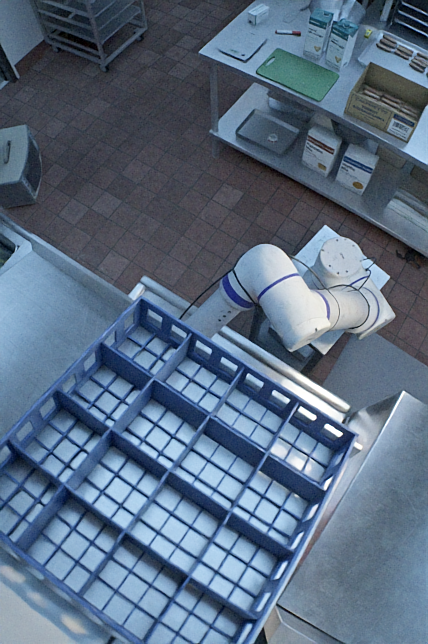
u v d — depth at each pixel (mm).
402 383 2498
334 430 866
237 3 3456
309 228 2793
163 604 686
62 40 3094
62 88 3181
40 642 511
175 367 918
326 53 2084
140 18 3415
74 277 1006
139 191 2884
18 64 3137
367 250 2746
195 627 674
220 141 2995
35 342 907
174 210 2837
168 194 2873
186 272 2712
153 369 924
